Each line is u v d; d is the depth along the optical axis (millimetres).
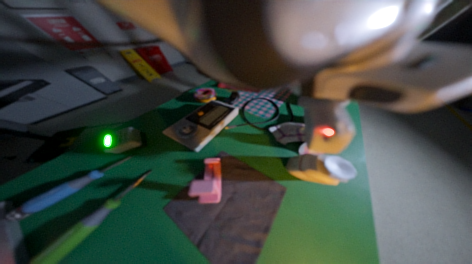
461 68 62
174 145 294
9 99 487
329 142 110
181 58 2592
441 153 966
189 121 297
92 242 170
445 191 763
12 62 962
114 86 1698
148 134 322
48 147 908
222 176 236
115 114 1381
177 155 273
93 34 1430
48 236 175
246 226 181
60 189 196
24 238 174
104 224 184
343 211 194
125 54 1640
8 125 1071
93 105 1522
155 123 354
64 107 1342
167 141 303
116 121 1290
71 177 238
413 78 68
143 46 1875
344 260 156
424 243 593
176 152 279
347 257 157
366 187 220
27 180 235
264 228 178
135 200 208
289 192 215
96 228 181
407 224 647
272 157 267
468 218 663
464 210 690
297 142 297
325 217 188
